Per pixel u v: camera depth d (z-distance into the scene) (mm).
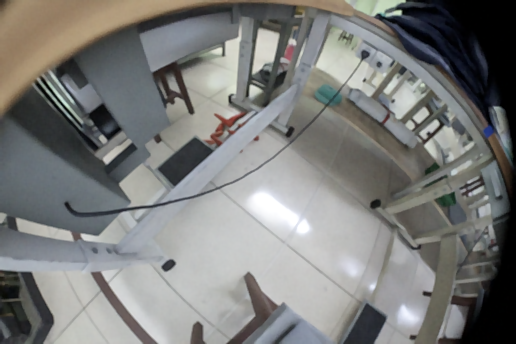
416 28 181
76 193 179
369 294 509
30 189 112
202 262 620
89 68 113
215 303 543
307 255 627
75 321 427
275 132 944
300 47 601
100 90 140
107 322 460
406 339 317
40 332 292
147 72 173
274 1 91
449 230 325
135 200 739
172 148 882
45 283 483
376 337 339
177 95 908
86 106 169
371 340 338
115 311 492
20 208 106
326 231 673
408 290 469
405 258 561
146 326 478
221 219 706
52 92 157
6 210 87
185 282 580
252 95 1116
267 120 587
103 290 530
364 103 726
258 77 973
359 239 644
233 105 1055
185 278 587
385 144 663
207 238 667
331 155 877
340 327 456
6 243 79
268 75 947
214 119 987
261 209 727
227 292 564
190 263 617
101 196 227
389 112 663
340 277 568
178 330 482
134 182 784
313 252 631
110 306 499
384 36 304
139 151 324
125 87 164
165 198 374
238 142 493
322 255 622
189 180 397
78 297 492
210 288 571
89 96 164
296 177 804
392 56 323
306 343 148
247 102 981
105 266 258
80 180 176
